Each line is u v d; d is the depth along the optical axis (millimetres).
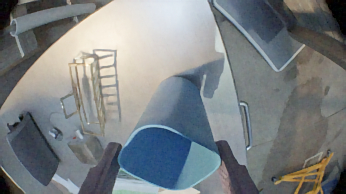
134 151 140
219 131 220
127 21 158
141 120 111
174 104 122
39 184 385
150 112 113
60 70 196
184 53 171
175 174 144
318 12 370
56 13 493
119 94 206
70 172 347
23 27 339
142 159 141
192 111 126
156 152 155
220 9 701
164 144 167
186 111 121
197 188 190
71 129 255
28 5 545
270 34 719
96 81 185
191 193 193
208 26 153
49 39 542
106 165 103
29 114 254
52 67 194
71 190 421
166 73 185
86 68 191
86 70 193
